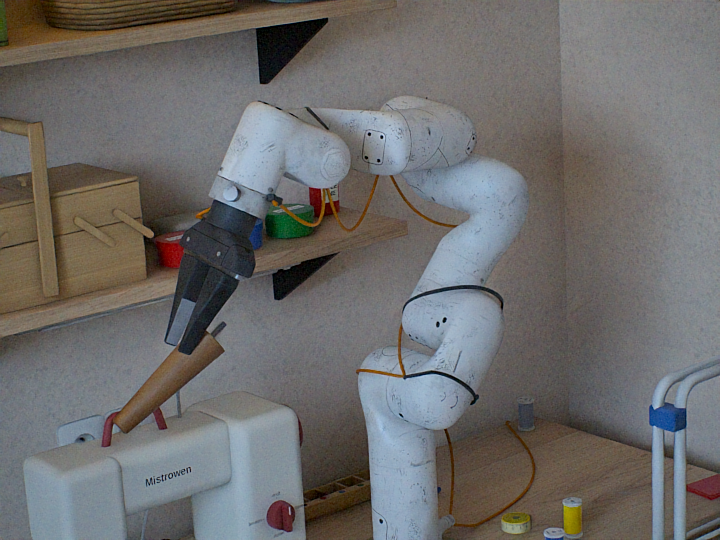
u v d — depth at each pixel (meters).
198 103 2.652
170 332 2.218
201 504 2.455
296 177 2.221
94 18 2.320
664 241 3.025
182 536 2.764
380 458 2.503
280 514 2.395
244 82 2.700
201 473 2.344
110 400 2.637
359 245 2.621
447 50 2.953
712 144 2.900
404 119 2.345
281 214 2.597
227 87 2.681
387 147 2.337
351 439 2.957
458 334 2.416
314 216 2.733
